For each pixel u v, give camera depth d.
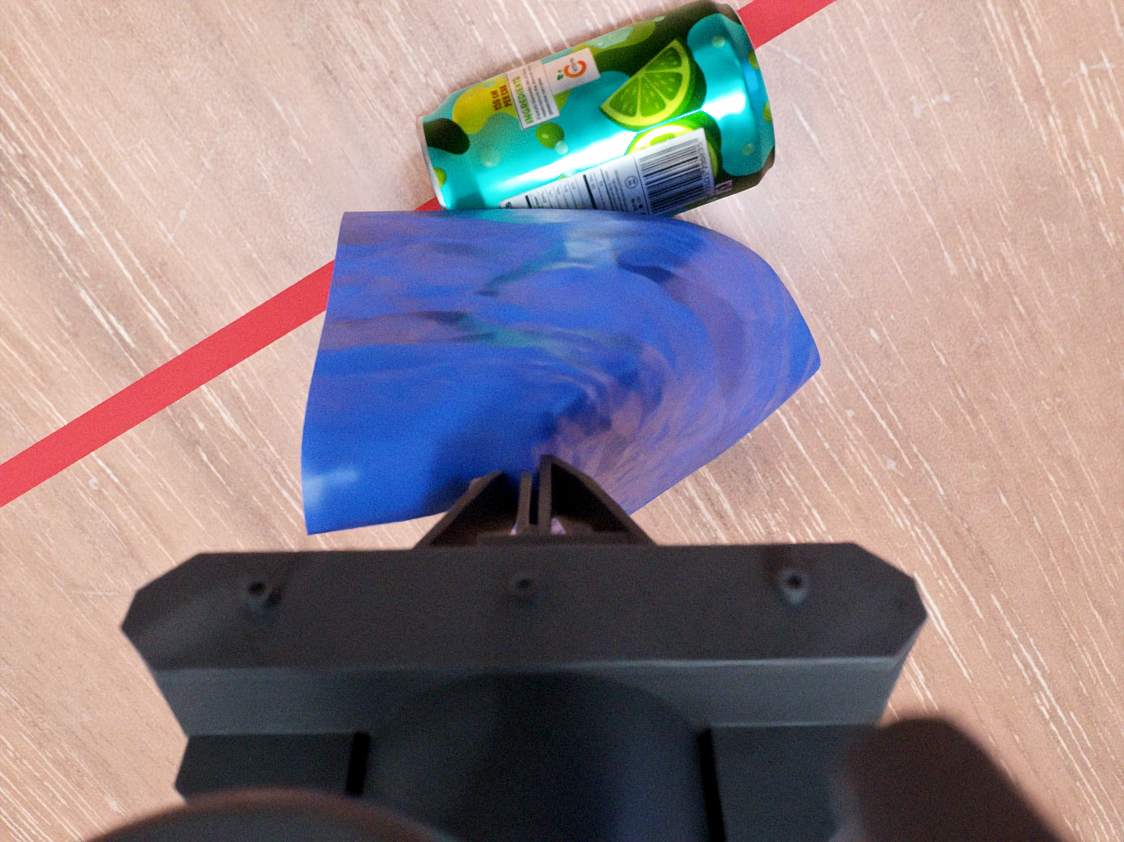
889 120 0.355
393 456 0.198
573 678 0.136
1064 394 0.392
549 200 0.300
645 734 0.135
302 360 0.384
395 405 0.205
